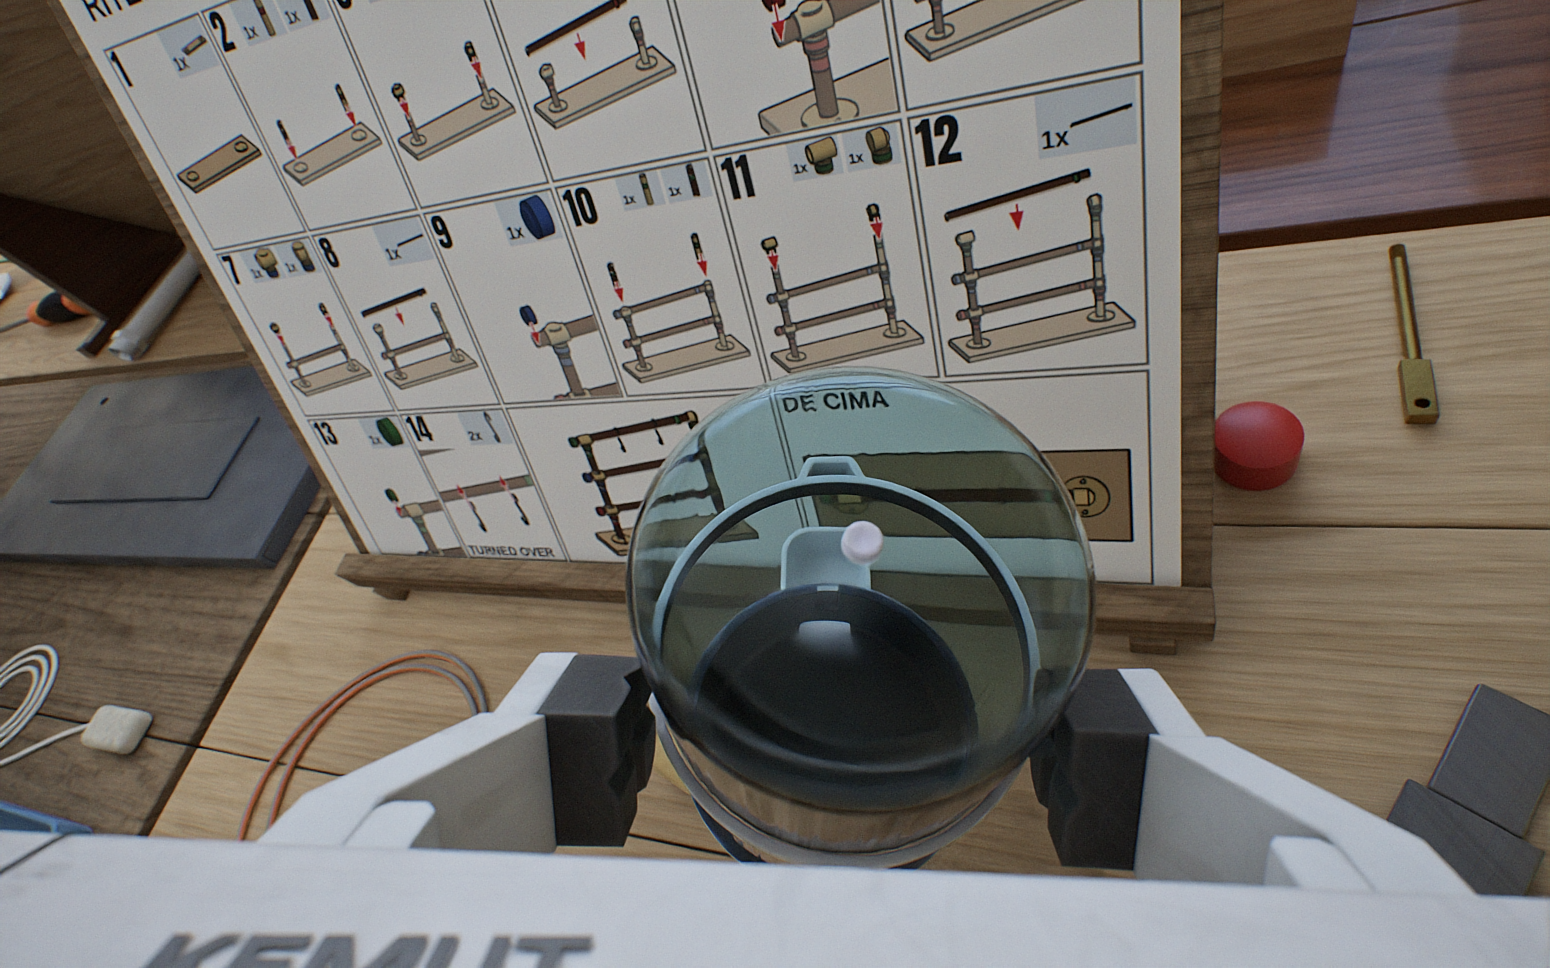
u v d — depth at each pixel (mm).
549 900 53
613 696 95
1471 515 286
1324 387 332
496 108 285
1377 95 405
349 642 454
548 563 392
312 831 71
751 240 277
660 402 327
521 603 424
